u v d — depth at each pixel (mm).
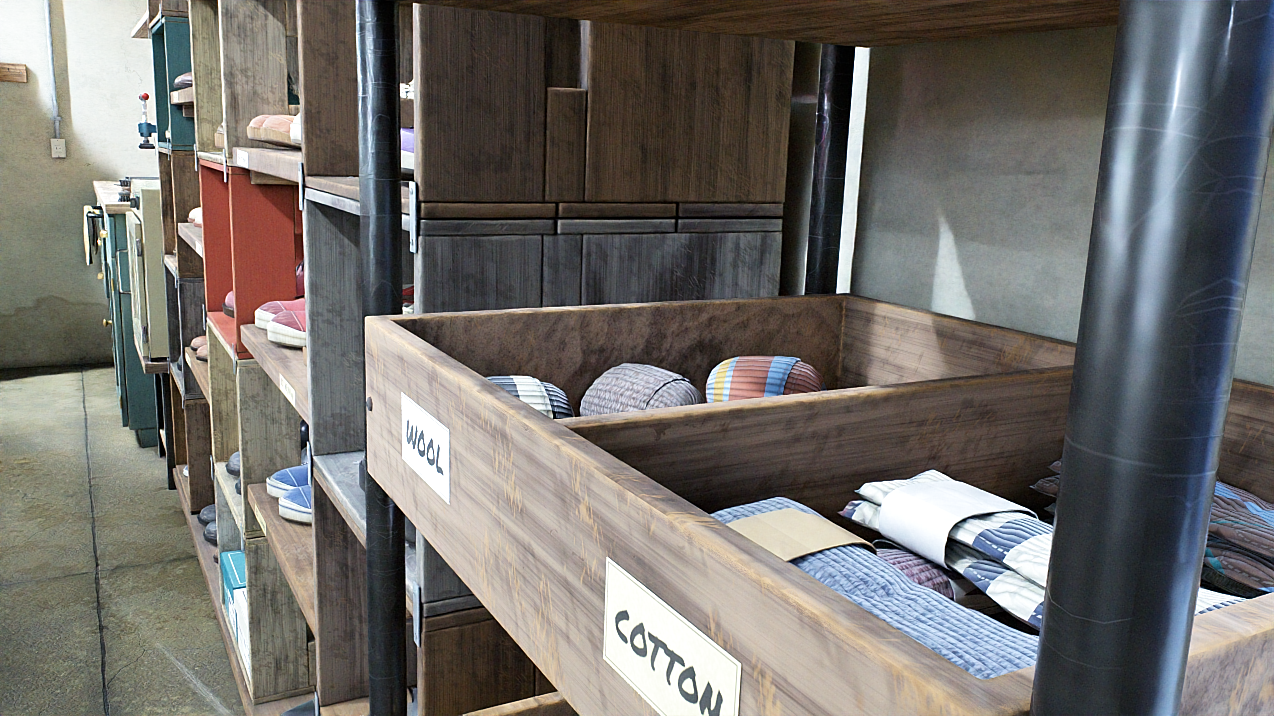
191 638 2281
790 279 960
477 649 852
